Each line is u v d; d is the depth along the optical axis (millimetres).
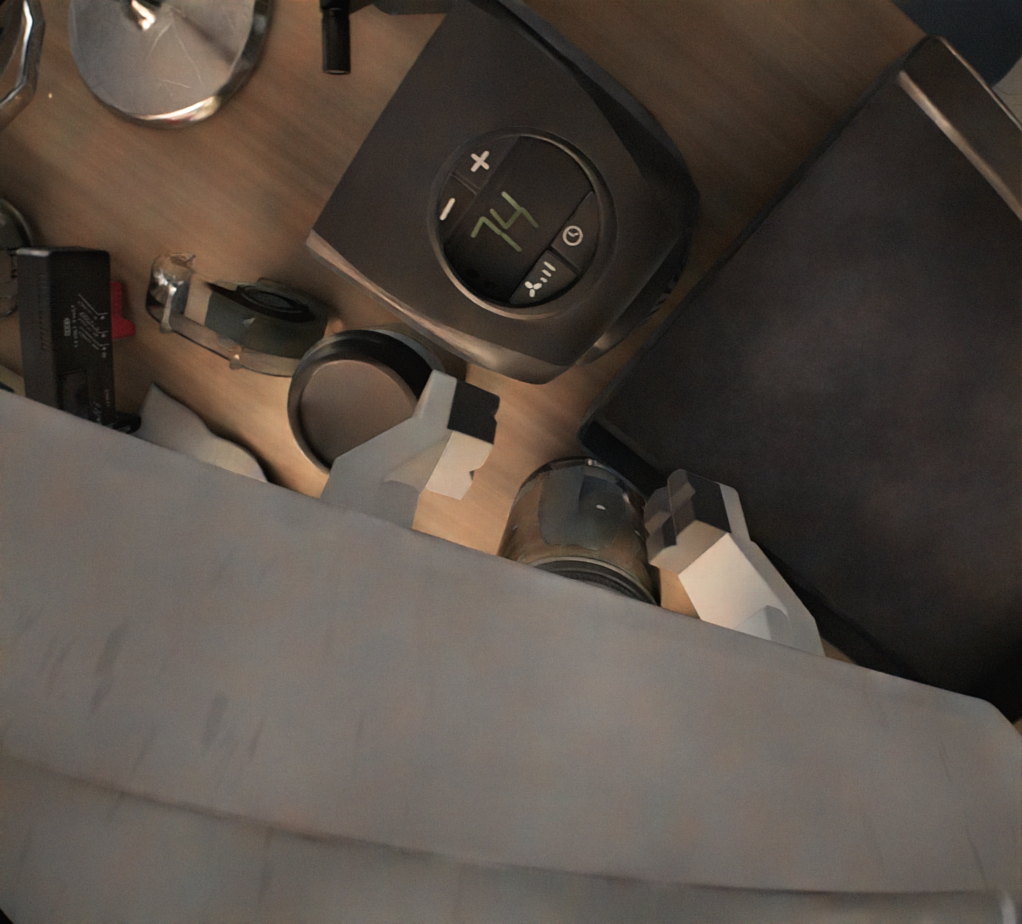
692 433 328
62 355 288
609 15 262
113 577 58
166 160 301
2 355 353
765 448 328
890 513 335
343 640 66
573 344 167
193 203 309
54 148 302
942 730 101
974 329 294
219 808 50
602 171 144
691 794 72
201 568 63
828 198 279
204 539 65
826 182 276
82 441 66
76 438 66
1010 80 842
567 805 65
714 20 258
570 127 138
